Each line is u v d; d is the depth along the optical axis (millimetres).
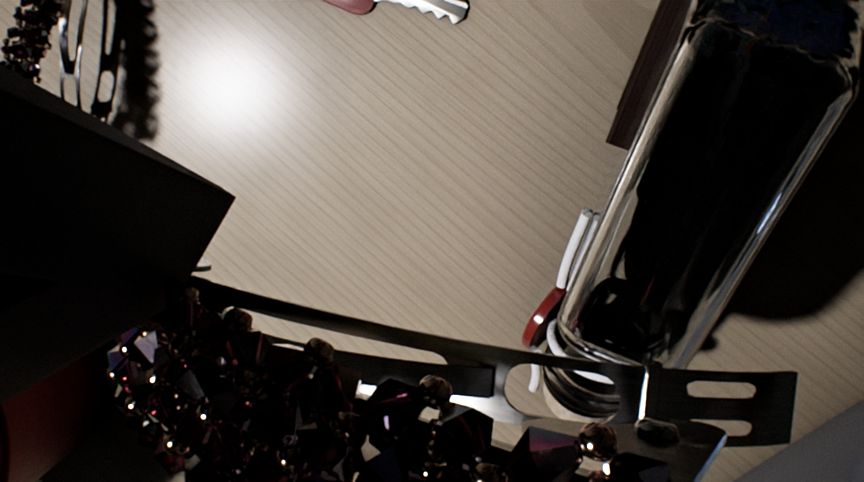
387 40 328
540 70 321
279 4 332
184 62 342
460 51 324
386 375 91
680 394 90
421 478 61
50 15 311
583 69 318
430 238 337
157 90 346
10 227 59
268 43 335
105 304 74
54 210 61
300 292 349
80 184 62
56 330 70
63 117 57
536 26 318
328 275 346
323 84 334
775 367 324
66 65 331
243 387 68
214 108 343
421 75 328
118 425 371
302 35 333
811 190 312
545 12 317
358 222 341
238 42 337
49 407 317
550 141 324
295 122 339
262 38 335
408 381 91
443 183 333
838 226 313
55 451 331
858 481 282
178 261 80
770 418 93
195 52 341
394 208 338
